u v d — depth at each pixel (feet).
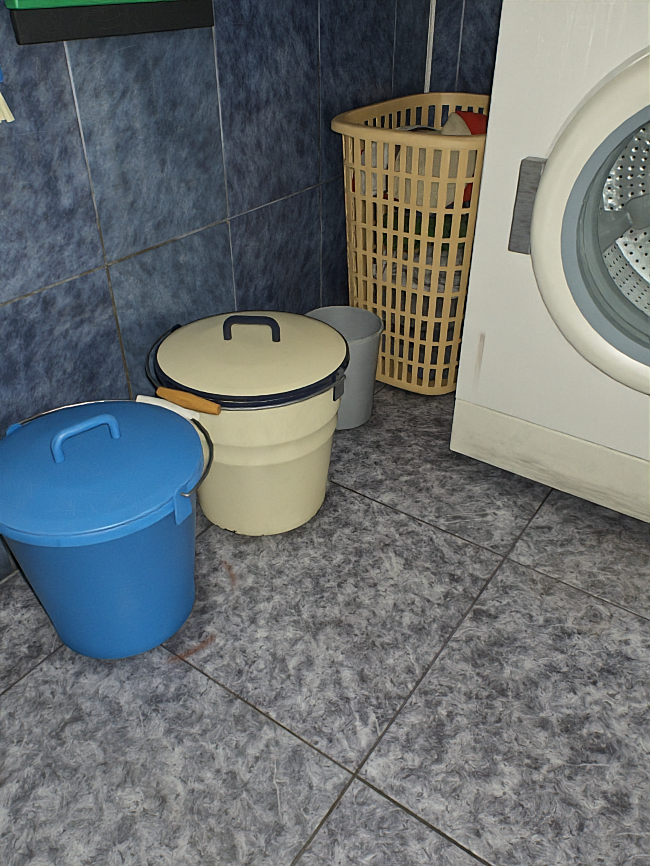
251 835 2.284
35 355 2.981
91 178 2.926
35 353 2.978
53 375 3.091
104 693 2.733
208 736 2.577
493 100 2.911
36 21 2.419
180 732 2.592
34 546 2.422
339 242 4.633
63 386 3.156
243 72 3.432
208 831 2.296
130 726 2.614
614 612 3.055
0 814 2.348
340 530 3.509
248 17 3.343
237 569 3.288
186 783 2.431
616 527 3.512
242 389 2.930
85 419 2.818
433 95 4.717
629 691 2.724
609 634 2.956
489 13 4.437
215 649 2.906
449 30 4.627
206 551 3.391
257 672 2.810
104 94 2.846
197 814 2.342
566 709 2.660
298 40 3.680
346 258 4.770
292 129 3.872
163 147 3.180
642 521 3.548
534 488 3.777
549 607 3.081
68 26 2.518
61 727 2.613
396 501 3.692
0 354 2.843
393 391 4.640
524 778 2.436
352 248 4.306
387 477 3.864
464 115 3.982
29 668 2.834
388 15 4.260
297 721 2.627
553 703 2.682
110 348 3.311
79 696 2.723
